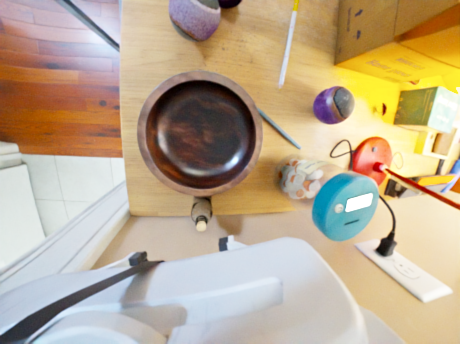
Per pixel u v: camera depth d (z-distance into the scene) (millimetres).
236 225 315
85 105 842
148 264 88
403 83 367
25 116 774
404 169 445
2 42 681
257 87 294
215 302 57
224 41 264
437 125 316
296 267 67
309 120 333
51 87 775
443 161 480
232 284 64
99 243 203
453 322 142
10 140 782
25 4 667
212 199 329
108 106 873
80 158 900
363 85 341
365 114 361
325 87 323
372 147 366
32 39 702
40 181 870
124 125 262
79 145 883
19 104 754
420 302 158
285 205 372
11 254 750
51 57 741
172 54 252
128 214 298
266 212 365
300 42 290
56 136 839
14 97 741
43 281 78
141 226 280
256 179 339
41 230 916
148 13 229
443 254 233
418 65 247
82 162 908
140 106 261
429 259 223
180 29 204
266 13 265
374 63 273
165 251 230
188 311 54
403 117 362
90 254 181
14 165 815
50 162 862
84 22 441
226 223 319
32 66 729
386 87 357
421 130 381
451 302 160
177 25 200
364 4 231
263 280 63
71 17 719
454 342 129
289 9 271
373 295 169
